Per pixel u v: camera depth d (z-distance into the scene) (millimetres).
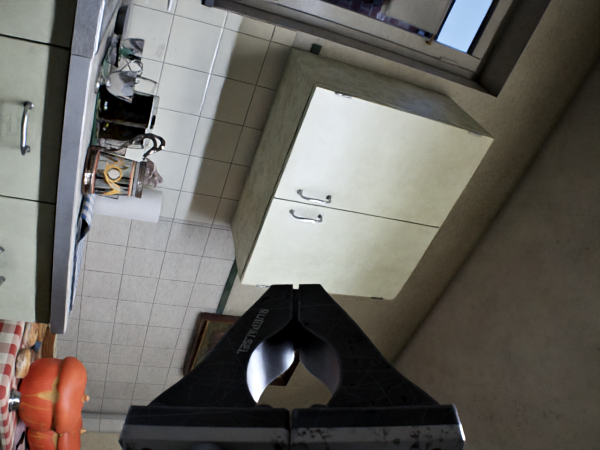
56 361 1456
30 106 859
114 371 2272
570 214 1768
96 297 1954
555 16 1578
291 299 173
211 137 1608
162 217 1777
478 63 1807
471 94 1716
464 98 1721
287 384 2631
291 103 1386
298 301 172
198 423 117
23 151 881
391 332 2525
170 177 1670
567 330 1703
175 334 2191
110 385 2334
